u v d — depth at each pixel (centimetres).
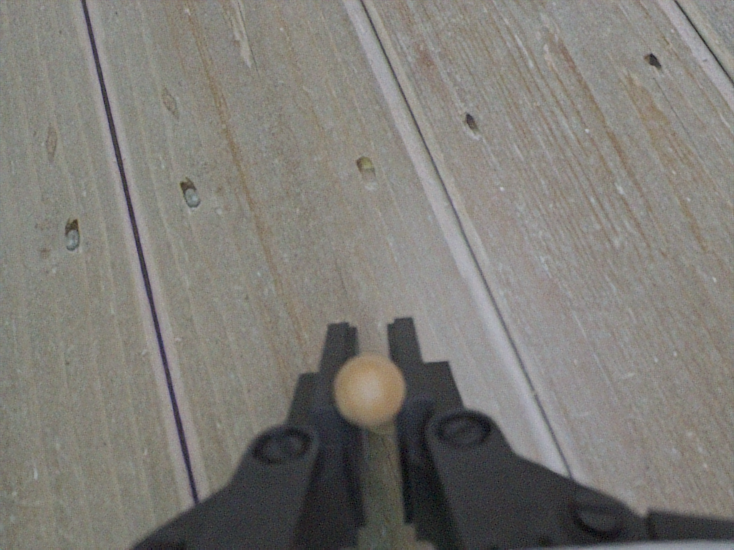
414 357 9.4
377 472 17.4
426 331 18.7
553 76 21.6
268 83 22.5
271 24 23.4
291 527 5.9
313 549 7.5
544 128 20.9
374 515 17.0
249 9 23.8
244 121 22.0
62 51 23.8
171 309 19.6
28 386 19.1
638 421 17.3
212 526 6.1
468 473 6.5
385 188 20.6
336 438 8.2
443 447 7.1
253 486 6.7
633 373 17.8
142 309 19.7
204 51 23.2
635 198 19.8
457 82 21.9
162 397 18.6
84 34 24.0
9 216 21.3
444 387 9.7
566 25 22.4
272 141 21.6
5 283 20.4
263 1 23.9
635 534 5.9
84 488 17.9
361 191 20.6
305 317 19.2
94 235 20.8
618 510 6.2
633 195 19.8
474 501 6.0
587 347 18.2
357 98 21.9
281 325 19.2
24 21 24.5
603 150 20.5
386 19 23.1
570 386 17.8
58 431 18.5
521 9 22.8
